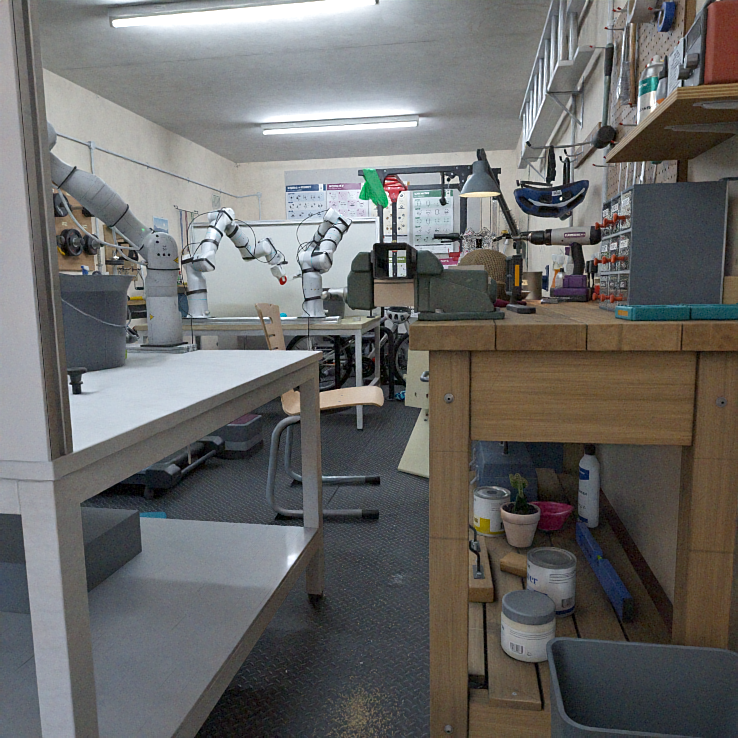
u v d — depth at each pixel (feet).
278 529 6.215
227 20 12.039
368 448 12.174
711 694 3.190
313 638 5.679
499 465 6.546
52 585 2.506
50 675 2.568
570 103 10.435
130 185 18.174
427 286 3.718
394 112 18.735
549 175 8.586
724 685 3.167
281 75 15.257
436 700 3.698
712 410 3.232
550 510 6.336
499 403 3.442
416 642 5.590
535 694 3.682
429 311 3.741
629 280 3.844
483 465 6.573
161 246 6.030
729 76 3.052
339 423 14.390
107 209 5.759
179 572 5.316
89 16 11.764
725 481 3.268
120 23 11.456
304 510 6.248
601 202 7.834
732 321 3.200
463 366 3.407
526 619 3.947
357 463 11.173
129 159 17.991
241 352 6.135
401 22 12.260
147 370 4.928
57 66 14.393
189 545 5.866
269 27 12.398
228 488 9.909
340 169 25.422
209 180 23.586
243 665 5.293
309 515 6.245
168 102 17.350
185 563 5.486
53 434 2.396
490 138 22.349
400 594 6.455
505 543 5.806
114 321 5.035
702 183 3.700
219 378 4.443
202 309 13.805
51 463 2.393
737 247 3.778
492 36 13.033
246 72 15.002
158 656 4.114
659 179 5.088
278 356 5.744
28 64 2.278
